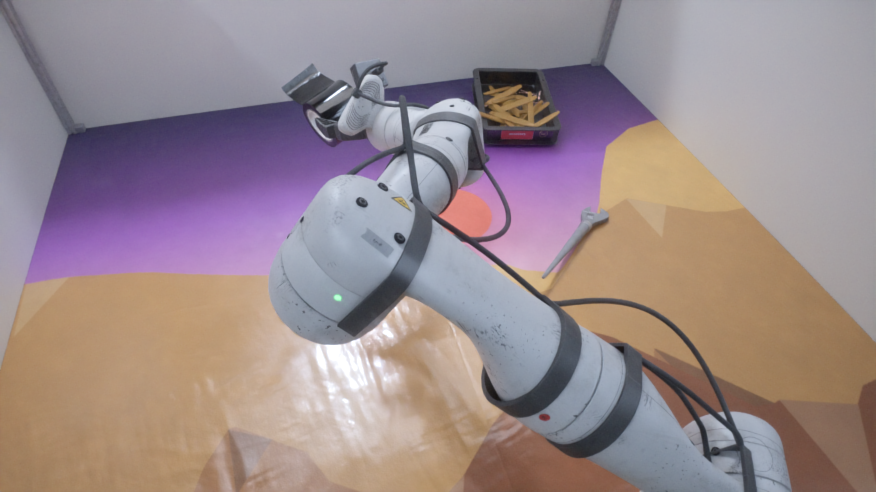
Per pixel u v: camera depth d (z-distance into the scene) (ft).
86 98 4.180
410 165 1.314
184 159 4.114
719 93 3.996
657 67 4.614
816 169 3.339
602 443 1.288
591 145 4.431
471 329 1.165
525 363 1.205
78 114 4.251
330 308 1.125
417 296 1.109
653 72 4.677
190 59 4.210
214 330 3.060
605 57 5.320
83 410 2.695
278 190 3.906
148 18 3.904
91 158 4.085
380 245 1.070
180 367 2.888
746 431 1.574
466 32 4.754
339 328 1.167
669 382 1.466
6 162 3.281
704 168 4.277
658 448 1.334
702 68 4.113
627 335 3.141
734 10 3.713
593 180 4.117
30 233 3.415
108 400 2.739
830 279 3.385
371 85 2.382
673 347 3.094
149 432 2.633
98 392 2.767
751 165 3.835
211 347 2.982
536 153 4.326
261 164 4.104
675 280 3.448
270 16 4.158
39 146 3.754
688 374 2.974
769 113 3.601
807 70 3.269
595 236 3.698
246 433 2.652
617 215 3.854
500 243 3.619
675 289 3.396
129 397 2.756
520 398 1.243
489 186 4.022
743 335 3.168
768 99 3.587
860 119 3.008
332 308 1.125
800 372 3.004
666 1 4.348
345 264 1.061
